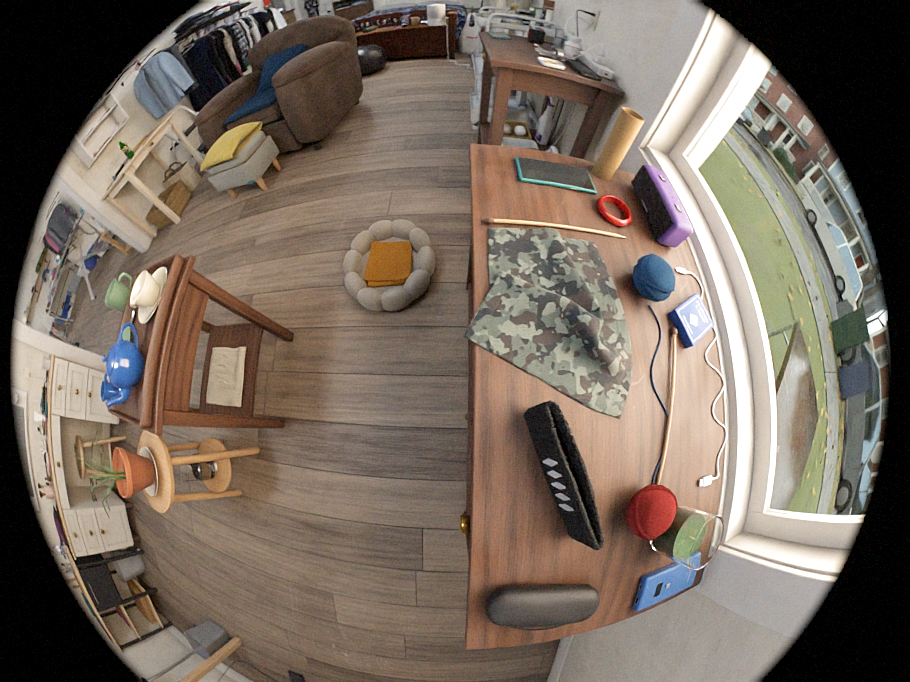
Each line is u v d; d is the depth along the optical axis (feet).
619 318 1.089
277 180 3.827
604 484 0.953
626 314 1.101
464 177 3.668
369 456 2.865
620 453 0.977
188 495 1.762
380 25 3.911
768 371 0.822
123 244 4.098
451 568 2.592
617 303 1.106
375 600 2.480
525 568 0.887
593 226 1.202
